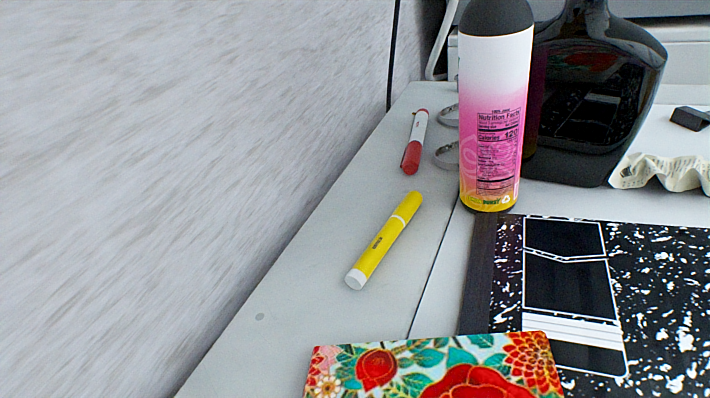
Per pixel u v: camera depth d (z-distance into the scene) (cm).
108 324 26.5
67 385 24.5
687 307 26.3
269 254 41.9
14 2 19.8
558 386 21.3
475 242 34.1
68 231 23.4
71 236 23.6
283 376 28.1
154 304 29.6
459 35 30.2
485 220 35.9
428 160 47.1
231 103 34.2
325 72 47.7
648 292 27.6
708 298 26.6
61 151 22.6
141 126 26.9
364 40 56.2
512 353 23.4
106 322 26.3
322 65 46.9
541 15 65.5
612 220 35.4
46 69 21.4
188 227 31.6
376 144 51.9
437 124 53.7
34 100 21.1
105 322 26.3
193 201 31.7
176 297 31.4
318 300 33.0
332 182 52.8
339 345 27.3
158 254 29.4
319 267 36.0
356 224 39.9
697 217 34.2
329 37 47.5
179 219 30.7
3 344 21.2
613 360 24.3
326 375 25.8
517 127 32.6
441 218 38.7
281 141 41.4
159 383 30.9
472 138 33.6
